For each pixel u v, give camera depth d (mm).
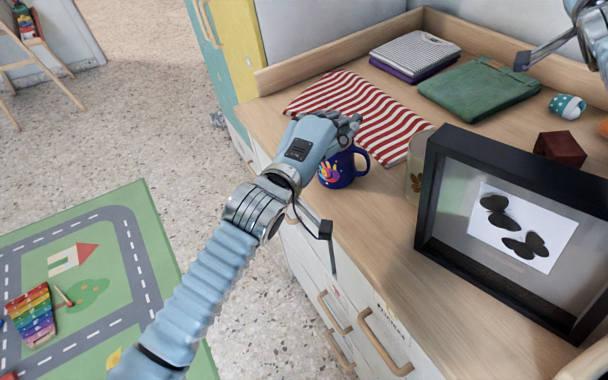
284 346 1493
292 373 1423
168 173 2286
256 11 1039
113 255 1897
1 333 1684
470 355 550
